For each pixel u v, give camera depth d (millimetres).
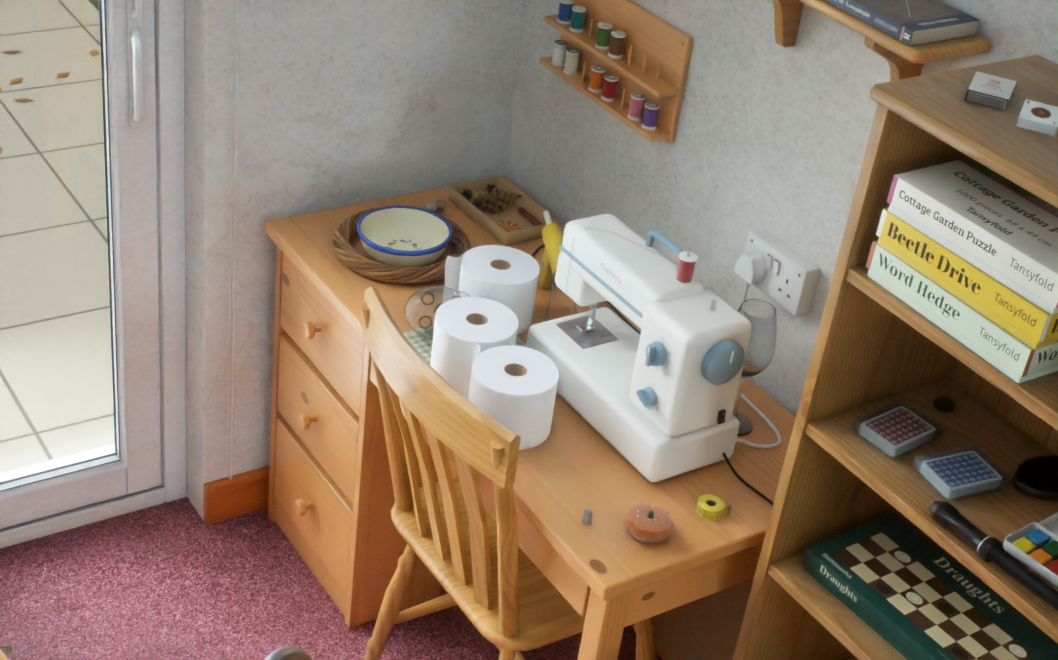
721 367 2293
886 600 2179
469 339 2505
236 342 3139
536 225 3061
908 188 1891
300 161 2992
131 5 2732
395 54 2981
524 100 3161
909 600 2184
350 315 2736
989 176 1933
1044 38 2050
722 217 2701
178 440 3309
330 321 2875
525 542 2419
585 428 2519
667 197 2822
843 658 2566
